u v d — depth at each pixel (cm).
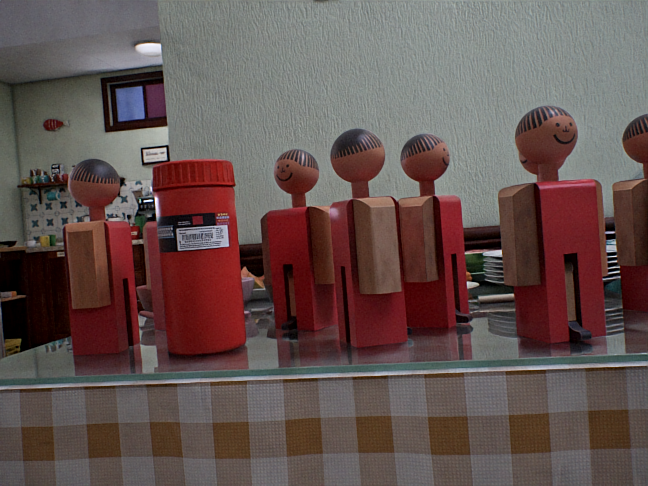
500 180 118.6
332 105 123.4
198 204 57.0
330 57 123.2
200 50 127.4
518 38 117.2
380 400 47.8
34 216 589.0
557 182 51.3
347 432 48.3
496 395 45.9
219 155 127.5
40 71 553.0
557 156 51.9
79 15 468.6
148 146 568.9
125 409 51.3
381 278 53.6
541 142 51.4
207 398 49.6
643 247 60.4
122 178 567.7
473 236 117.7
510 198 51.2
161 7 128.5
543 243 50.6
